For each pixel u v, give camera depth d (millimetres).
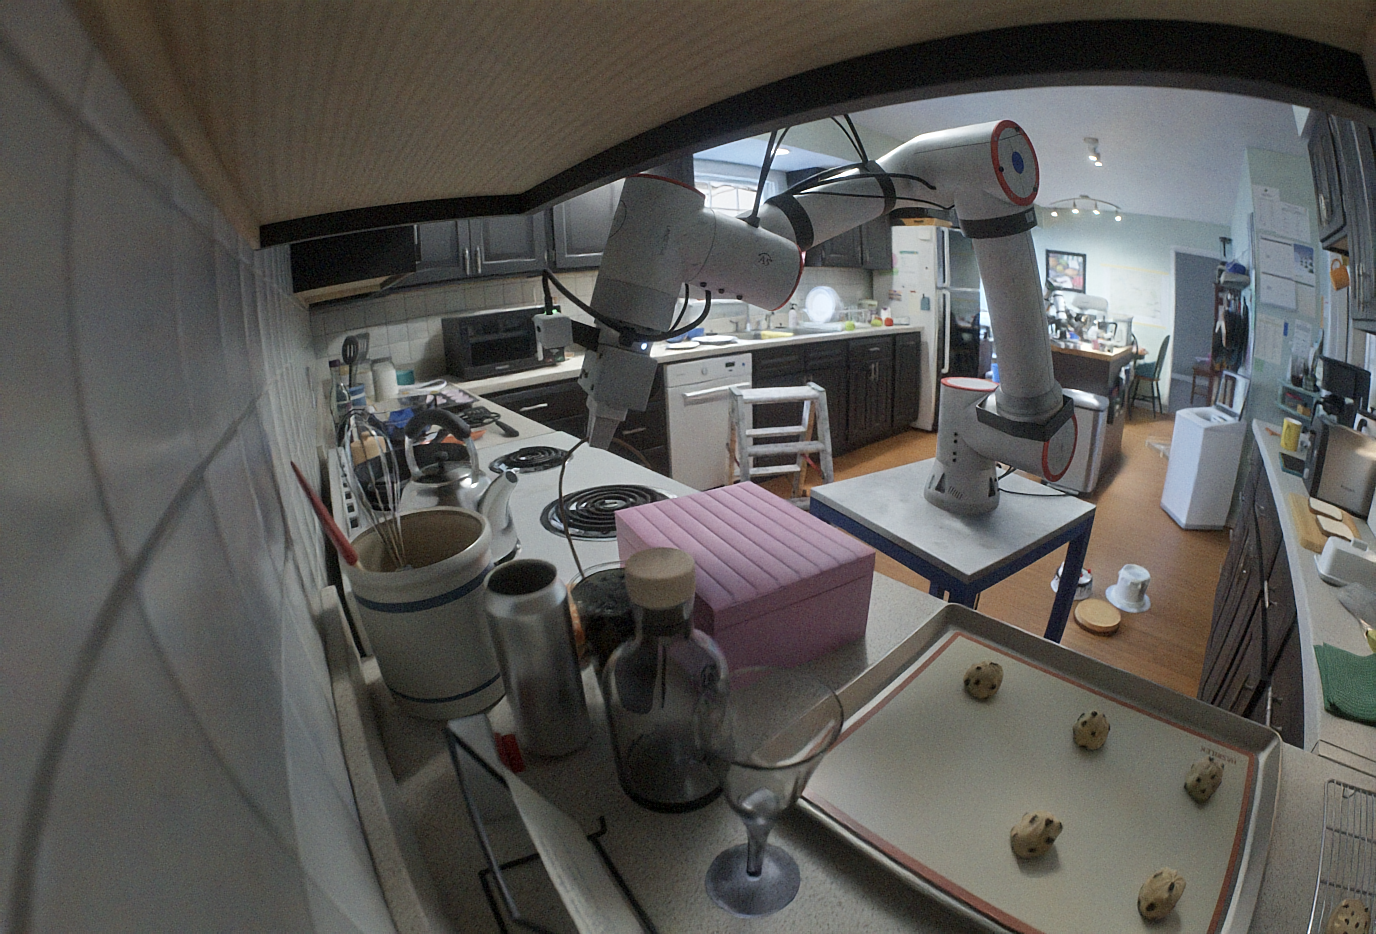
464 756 342
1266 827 154
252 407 328
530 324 2554
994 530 800
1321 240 776
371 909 164
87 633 56
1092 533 2488
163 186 123
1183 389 6307
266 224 392
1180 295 6770
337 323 2404
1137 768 297
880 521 874
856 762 396
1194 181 2574
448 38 159
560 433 1463
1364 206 343
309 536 549
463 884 297
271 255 552
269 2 91
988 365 5180
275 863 100
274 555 297
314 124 207
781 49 199
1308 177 1136
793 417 3519
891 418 4236
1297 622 421
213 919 52
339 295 1617
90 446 74
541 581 443
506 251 2532
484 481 771
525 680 397
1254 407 1964
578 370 2579
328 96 180
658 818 366
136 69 65
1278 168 1327
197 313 184
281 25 107
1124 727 346
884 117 3078
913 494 969
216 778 92
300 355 1054
